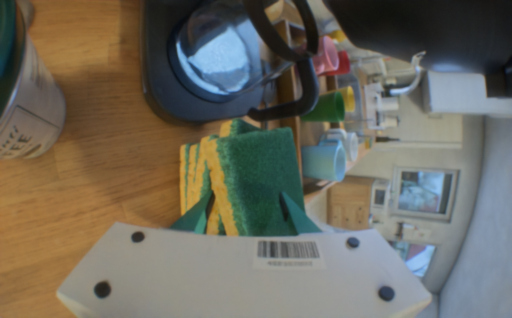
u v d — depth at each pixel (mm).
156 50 156
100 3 116
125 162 177
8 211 64
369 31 80
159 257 54
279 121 389
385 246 64
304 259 60
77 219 130
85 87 132
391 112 1619
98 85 143
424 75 1038
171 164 222
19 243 69
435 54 61
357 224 2578
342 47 734
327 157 370
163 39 160
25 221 80
